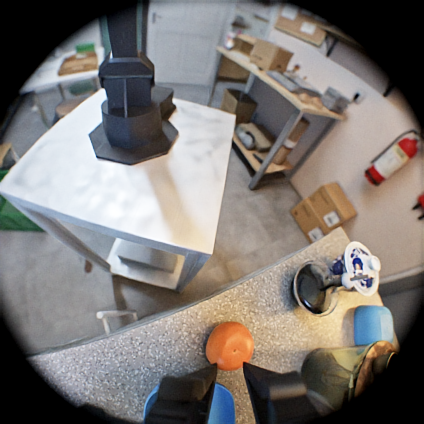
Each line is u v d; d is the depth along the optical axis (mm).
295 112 927
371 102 849
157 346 187
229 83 2999
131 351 177
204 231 291
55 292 846
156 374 170
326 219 1263
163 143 362
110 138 314
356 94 894
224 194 1511
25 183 250
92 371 152
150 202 295
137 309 939
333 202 1173
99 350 167
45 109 1616
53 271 899
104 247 1066
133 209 281
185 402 63
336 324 247
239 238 1332
